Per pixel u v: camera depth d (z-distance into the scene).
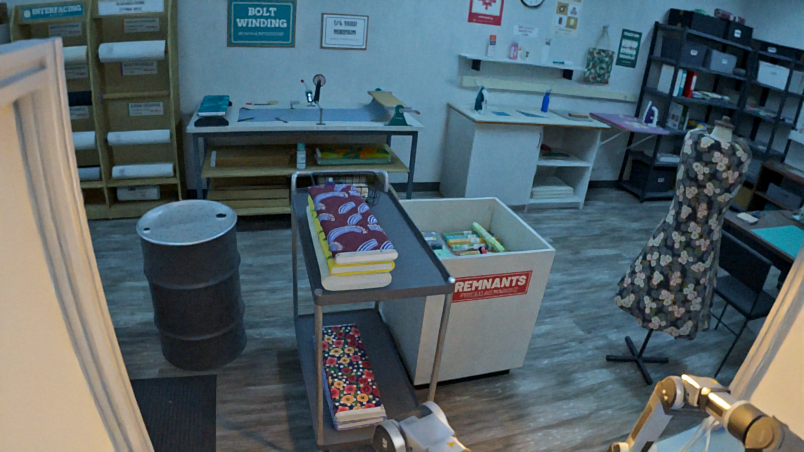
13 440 0.321
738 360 2.618
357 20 3.724
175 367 2.216
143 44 3.089
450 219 2.539
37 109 0.387
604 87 4.723
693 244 2.102
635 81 4.803
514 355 2.324
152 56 3.140
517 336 2.263
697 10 4.299
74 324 0.490
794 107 4.546
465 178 4.110
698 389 0.709
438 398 2.246
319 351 1.516
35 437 0.361
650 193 5.062
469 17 3.988
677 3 4.503
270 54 3.657
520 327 2.239
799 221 2.881
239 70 3.639
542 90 4.485
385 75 4.021
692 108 5.227
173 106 3.289
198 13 3.336
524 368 2.490
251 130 3.142
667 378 0.790
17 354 0.354
